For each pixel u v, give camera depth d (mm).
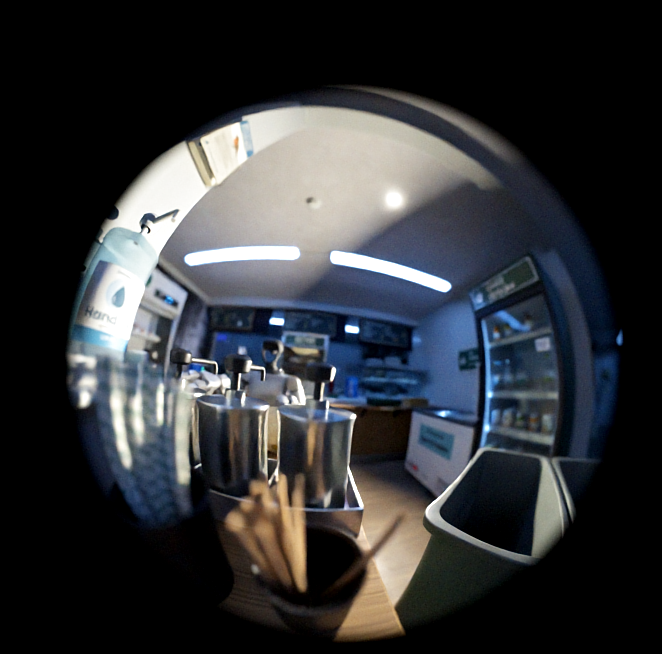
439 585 89
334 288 2163
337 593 53
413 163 468
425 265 1448
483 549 76
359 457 1965
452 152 275
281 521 61
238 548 81
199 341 2260
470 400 1551
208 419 138
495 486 329
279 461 166
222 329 2389
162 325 1351
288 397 680
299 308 2590
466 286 1598
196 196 117
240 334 4452
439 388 2168
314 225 1097
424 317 2704
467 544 97
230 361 179
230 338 4380
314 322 2591
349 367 4858
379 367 2356
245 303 2428
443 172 464
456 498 257
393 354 4997
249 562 69
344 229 1139
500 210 531
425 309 2441
